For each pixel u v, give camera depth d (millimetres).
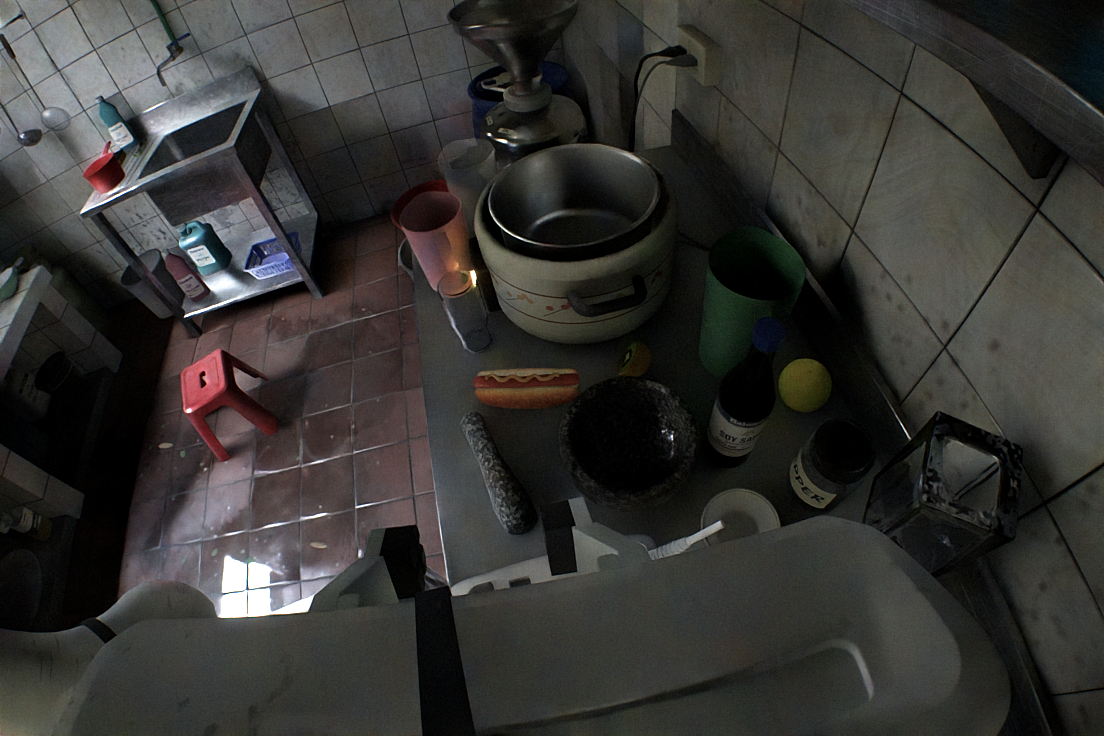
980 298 427
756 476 646
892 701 67
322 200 2248
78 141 1618
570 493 664
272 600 1375
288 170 2023
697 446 573
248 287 2002
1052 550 367
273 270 2039
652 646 92
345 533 1488
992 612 430
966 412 475
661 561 116
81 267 2071
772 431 679
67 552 1479
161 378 1958
